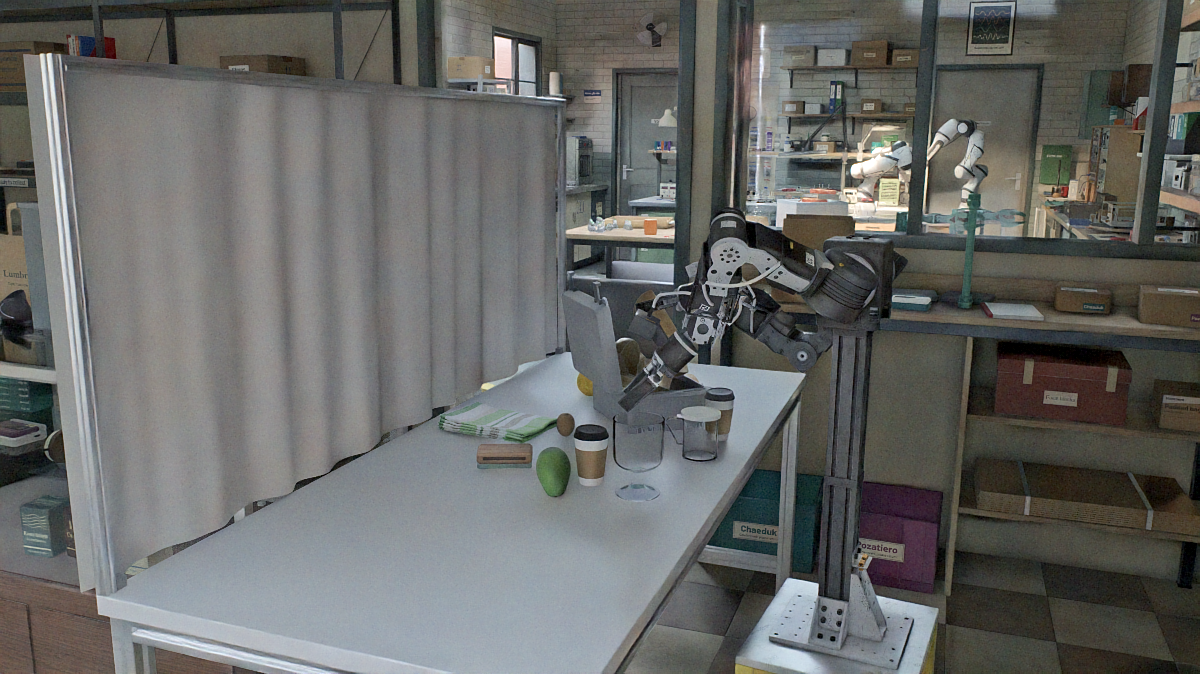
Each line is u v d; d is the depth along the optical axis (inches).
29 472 107.68
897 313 116.13
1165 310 109.29
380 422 82.81
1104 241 123.36
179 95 58.58
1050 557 130.84
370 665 49.01
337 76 135.32
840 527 72.57
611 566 59.21
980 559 132.01
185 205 59.67
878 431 135.31
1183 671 104.80
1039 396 114.84
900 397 133.43
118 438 56.72
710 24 132.45
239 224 65.10
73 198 50.58
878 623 74.84
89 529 54.05
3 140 178.31
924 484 134.58
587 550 61.43
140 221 57.20
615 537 63.45
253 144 65.18
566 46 420.85
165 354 59.55
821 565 73.75
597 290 81.95
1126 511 113.01
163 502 60.73
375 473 74.80
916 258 129.31
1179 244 120.77
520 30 387.34
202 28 159.53
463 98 88.40
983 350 128.70
